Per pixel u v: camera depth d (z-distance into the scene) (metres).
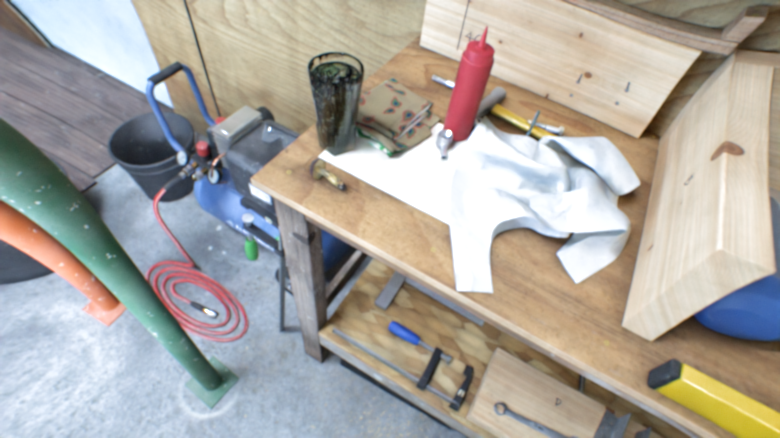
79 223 0.577
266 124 1.152
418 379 1.047
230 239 1.572
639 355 0.541
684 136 0.692
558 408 1.019
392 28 1.014
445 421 1.083
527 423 0.982
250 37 1.289
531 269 0.605
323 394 1.275
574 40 0.768
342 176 0.674
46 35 2.075
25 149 0.490
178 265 1.480
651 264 0.567
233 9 1.241
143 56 1.758
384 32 1.033
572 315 0.567
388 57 1.078
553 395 1.038
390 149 0.699
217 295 1.416
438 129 0.773
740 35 0.649
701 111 0.670
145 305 0.783
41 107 1.853
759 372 0.548
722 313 0.532
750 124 0.555
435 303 1.208
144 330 1.322
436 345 1.132
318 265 0.883
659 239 0.583
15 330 1.290
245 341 1.345
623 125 0.829
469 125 0.732
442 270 0.586
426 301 1.209
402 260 0.589
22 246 1.022
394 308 1.183
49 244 1.053
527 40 0.814
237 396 1.239
